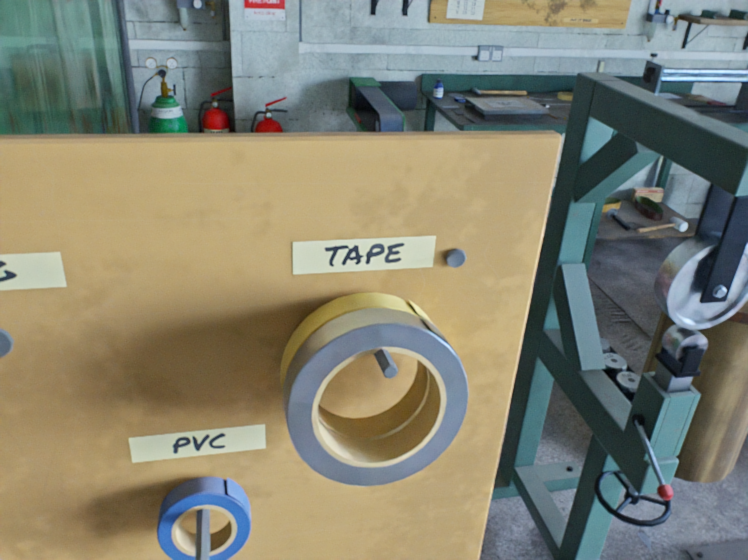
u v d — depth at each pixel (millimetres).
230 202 375
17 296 375
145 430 439
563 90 4001
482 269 435
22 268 367
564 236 1818
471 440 510
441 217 409
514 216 420
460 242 421
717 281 1290
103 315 392
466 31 3747
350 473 403
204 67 3542
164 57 3472
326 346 369
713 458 2381
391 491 519
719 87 4272
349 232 400
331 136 371
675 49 4075
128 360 411
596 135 1687
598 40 3941
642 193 4375
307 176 377
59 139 340
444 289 436
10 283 370
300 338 402
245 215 381
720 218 1302
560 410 2762
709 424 2317
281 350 432
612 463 1678
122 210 364
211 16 3425
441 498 535
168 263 385
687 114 1354
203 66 3535
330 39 3609
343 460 398
